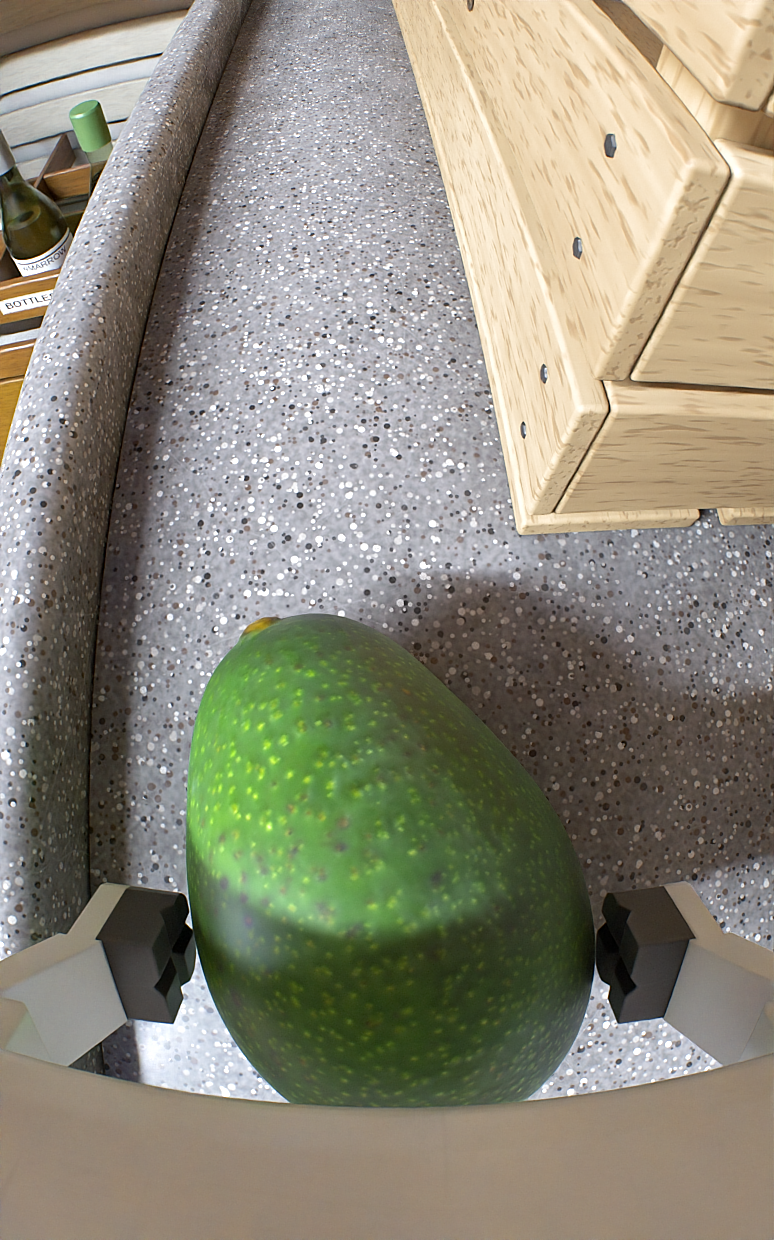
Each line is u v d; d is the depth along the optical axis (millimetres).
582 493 139
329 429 170
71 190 655
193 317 182
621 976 85
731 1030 69
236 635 153
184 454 167
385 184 203
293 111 221
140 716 147
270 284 186
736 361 91
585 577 158
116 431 166
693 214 62
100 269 155
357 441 169
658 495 141
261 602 155
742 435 115
